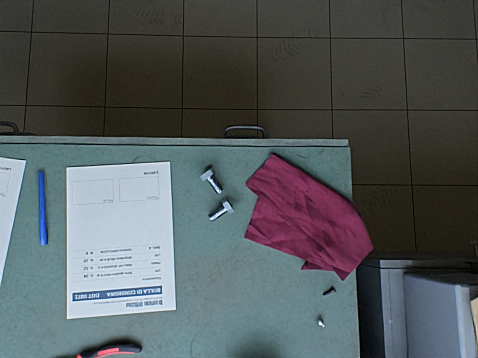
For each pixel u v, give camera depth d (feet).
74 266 2.617
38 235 2.651
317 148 2.790
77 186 2.693
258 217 2.700
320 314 2.629
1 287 2.597
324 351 2.596
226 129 2.937
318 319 2.625
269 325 2.613
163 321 2.596
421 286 2.796
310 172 2.768
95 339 2.567
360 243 2.700
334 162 2.780
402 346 3.024
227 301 2.628
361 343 3.533
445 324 2.494
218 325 2.605
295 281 2.658
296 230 2.690
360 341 3.559
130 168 2.722
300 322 2.620
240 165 2.759
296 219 2.703
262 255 2.677
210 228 2.693
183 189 2.725
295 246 2.678
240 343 2.592
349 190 2.753
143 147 2.753
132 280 2.614
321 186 2.701
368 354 3.362
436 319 2.599
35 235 2.651
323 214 2.711
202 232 2.687
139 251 2.643
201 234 2.685
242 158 2.766
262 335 2.603
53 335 2.563
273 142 2.797
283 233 2.690
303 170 2.769
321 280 2.661
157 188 2.707
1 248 2.619
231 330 2.603
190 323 2.600
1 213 2.652
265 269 2.664
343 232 2.675
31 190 2.693
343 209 2.689
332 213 2.700
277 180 2.737
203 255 2.665
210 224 2.697
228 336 2.597
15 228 2.653
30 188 2.695
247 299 2.634
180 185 2.729
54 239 2.651
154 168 2.727
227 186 2.739
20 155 2.720
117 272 2.619
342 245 2.664
